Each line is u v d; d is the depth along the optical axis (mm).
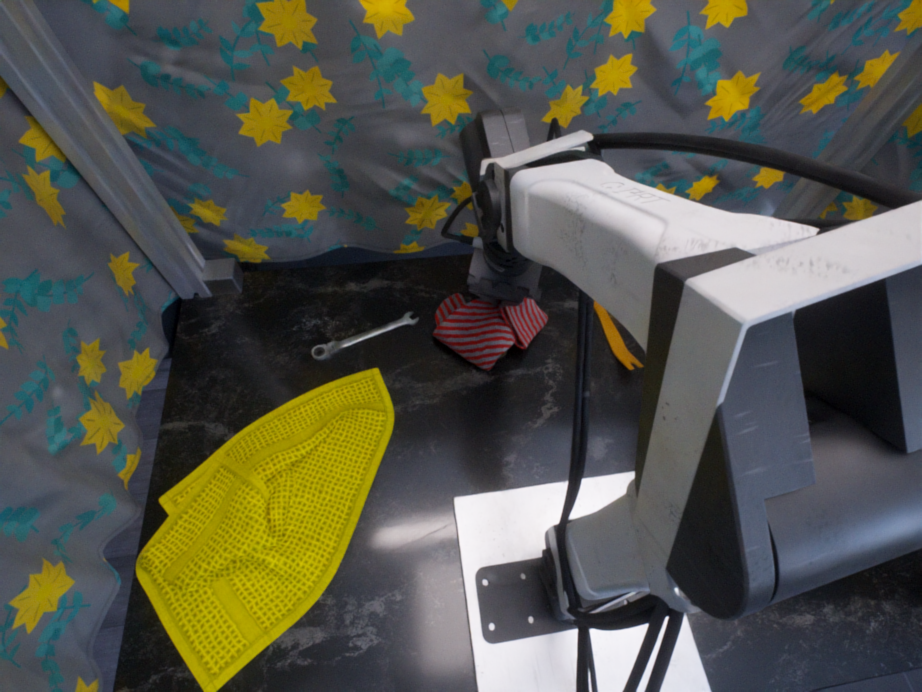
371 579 513
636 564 274
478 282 512
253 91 499
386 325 667
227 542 495
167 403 598
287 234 672
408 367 641
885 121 590
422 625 495
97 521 484
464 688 470
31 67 398
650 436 182
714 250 165
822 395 180
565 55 512
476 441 595
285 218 647
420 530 540
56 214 468
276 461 543
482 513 538
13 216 411
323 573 511
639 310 204
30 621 400
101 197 514
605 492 557
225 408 599
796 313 183
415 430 598
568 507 361
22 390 410
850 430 166
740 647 500
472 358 632
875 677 496
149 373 606
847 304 163
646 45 532
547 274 732
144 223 563
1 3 359
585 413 352
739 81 562
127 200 532
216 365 628
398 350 653
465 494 563
